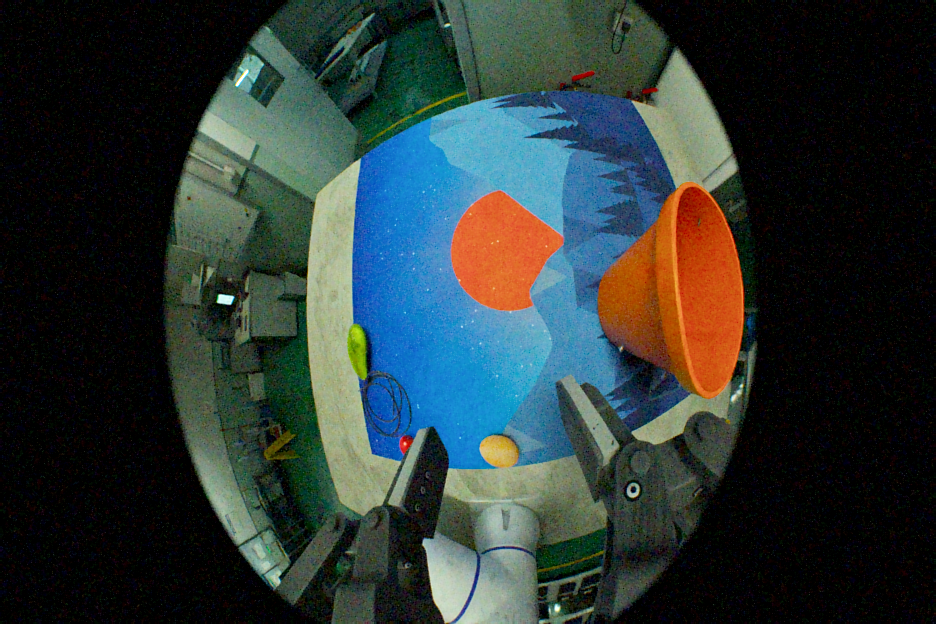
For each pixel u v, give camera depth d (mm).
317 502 1624
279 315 1542
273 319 1448
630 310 215
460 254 457
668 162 294
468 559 201
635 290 197
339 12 1399
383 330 497
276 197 729
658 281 133
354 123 1924
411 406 458
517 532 276
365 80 1499
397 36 2207
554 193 408
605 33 231
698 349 135
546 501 343
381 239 526
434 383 447
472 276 445
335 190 632
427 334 462
